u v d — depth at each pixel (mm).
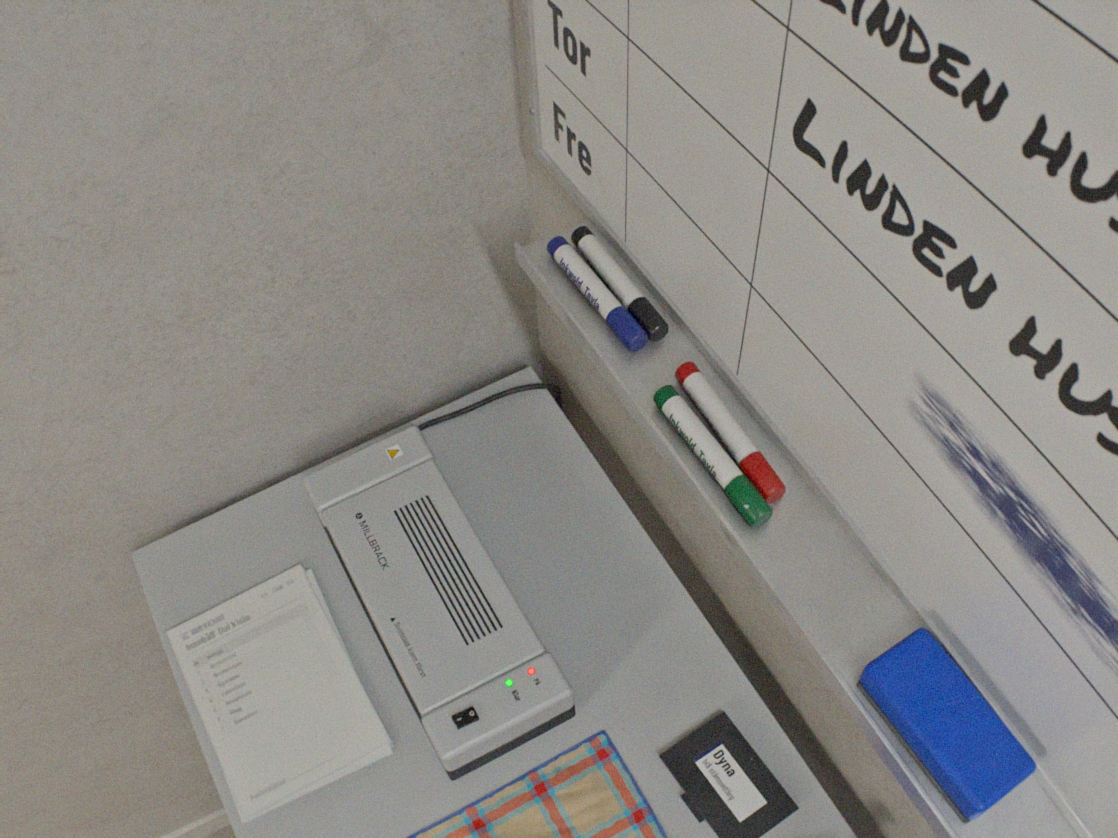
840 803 957
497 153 971
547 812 901
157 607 1031
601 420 1133
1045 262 421
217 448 1070
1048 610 519
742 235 656
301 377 1059
